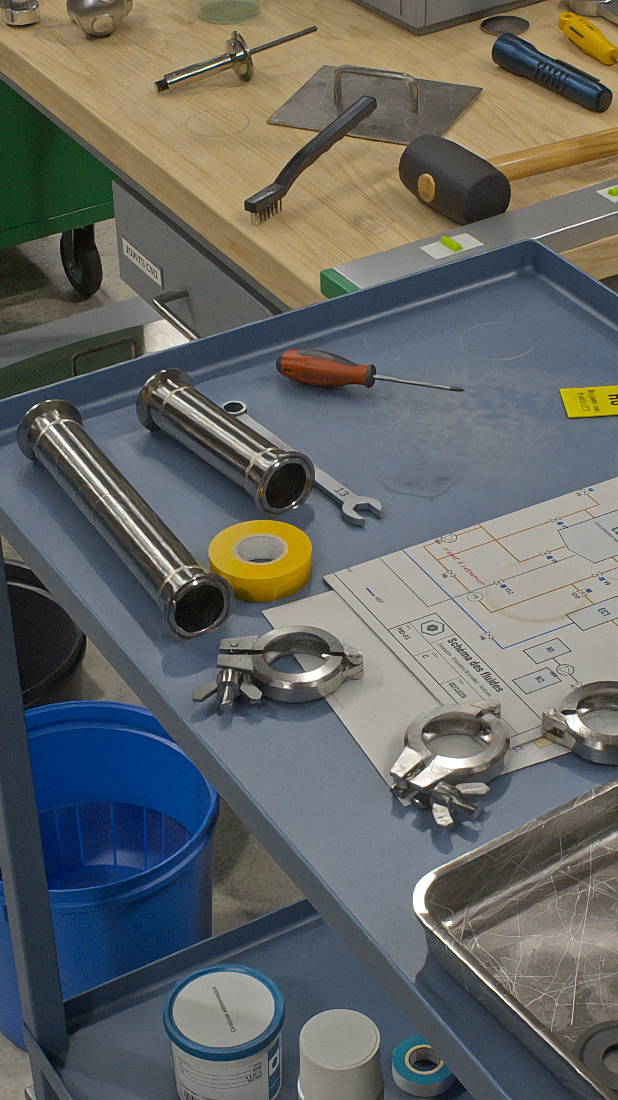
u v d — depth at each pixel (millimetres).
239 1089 1857
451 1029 1103
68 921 2067
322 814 1277
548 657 1386
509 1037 1133
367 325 1746
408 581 1457
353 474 1570
